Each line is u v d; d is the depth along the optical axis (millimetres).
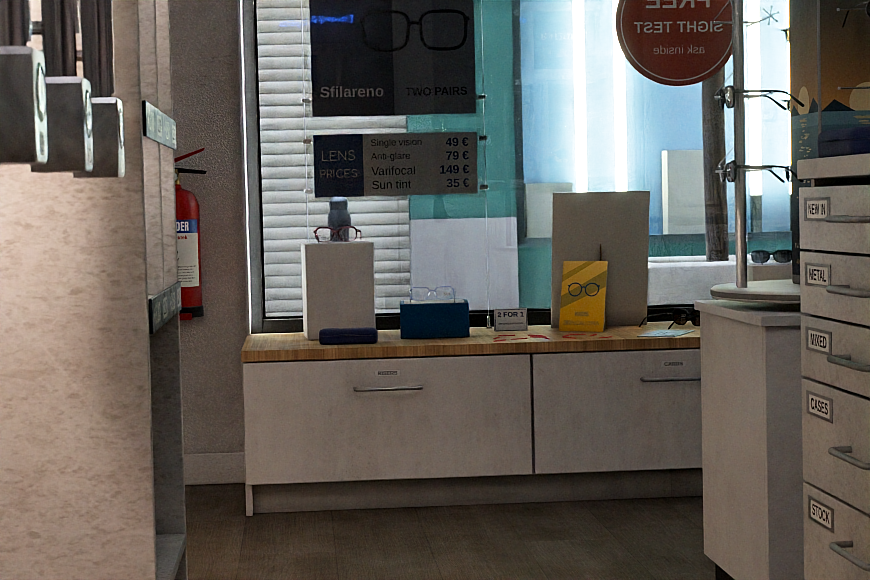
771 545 3216
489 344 4676
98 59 1243
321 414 4648
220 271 5203
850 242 2413
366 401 4656
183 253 5026
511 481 4761
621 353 4708
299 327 5261
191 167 5180
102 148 1237
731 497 3481
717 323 3557
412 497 4740
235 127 5185
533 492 4768
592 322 4975
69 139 1041
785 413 3206
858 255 2414
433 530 4393
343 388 4649
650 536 4246
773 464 3209
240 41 5144
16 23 854
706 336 3657
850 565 2454
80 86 1040
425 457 4677
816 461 2603
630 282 5183
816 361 2588
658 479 4795
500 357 4681
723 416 3528
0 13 851
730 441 3476
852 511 2438
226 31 5169
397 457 4671
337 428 4653
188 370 5209
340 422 4653
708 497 3680
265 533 4408
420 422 4671
